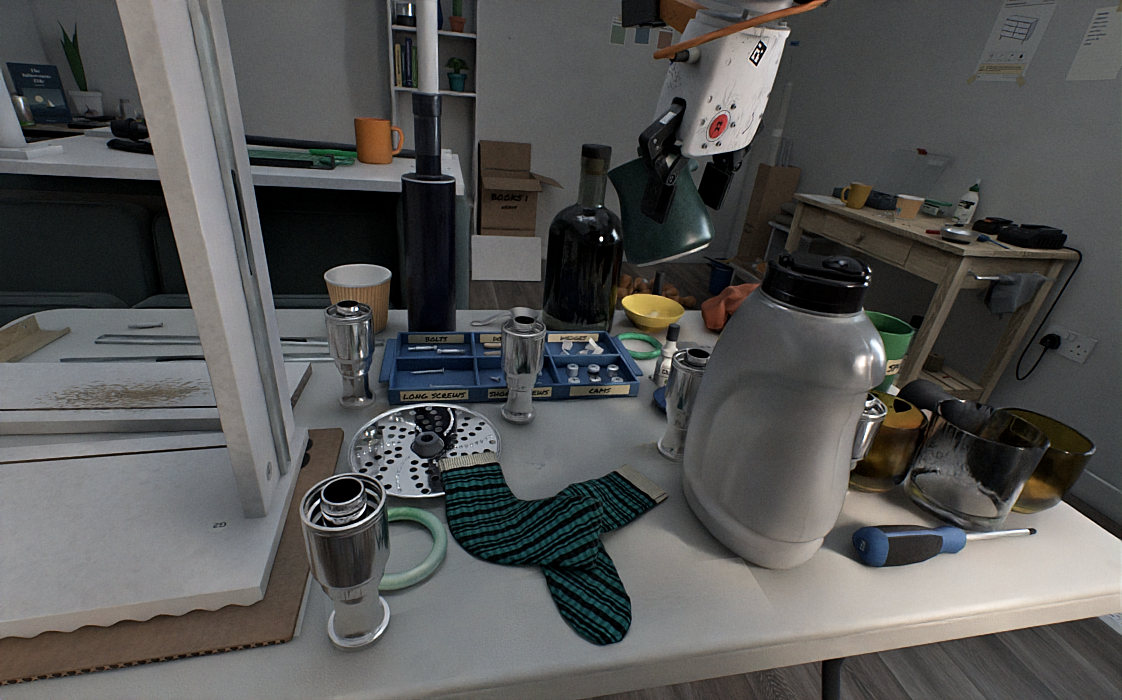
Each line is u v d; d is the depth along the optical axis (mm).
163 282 1199
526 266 3153
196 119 293
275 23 2725
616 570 402
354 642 331
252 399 372
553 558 394
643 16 457
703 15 397
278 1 2686
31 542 357
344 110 2967
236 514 394
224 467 439
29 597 322
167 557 356
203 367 591
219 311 318
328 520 290
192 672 312
